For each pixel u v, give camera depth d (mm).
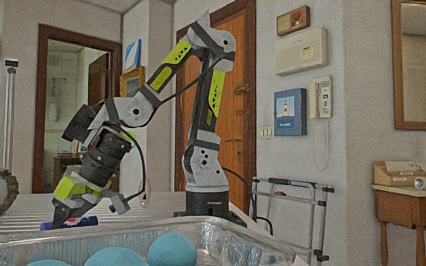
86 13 3052
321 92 1744
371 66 1705
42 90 2757
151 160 2824
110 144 565
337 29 1716
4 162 1055
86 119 552
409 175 1587
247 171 2179
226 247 439
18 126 2637
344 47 1686
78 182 506
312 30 1757
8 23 2618
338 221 1665
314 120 1802
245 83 2239
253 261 379
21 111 2655
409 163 1636
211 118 640
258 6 2177
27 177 2665
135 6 3082
